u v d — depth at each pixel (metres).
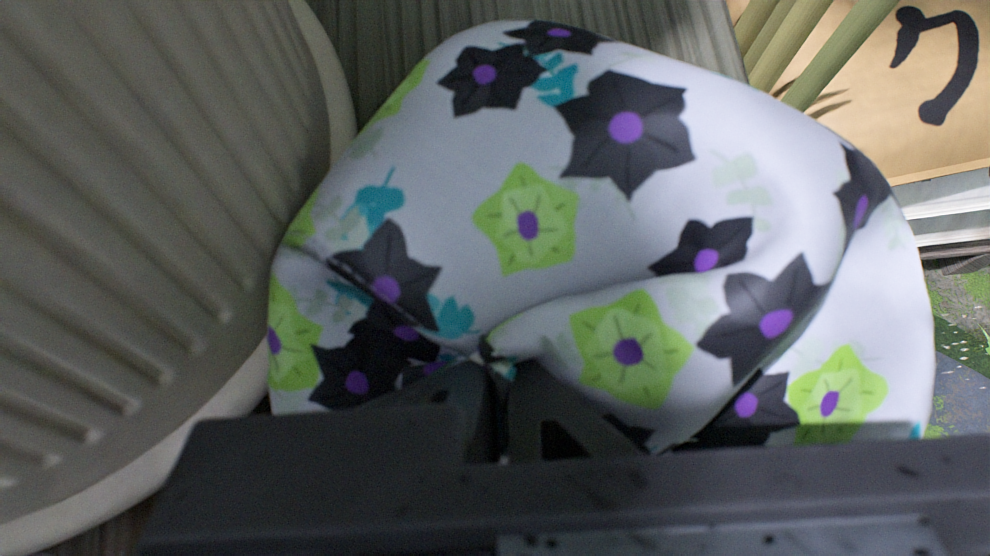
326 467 0.074
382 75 0.203
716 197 0.124
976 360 1.006
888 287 0.142
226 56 0.105
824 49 0.460
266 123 0.122
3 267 0.084
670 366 0.119
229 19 0.107
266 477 0.074
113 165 0.088
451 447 0.075
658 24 0.217
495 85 0.127
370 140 0.130
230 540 0.069
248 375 0.143
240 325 0.135
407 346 0.143
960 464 0.068
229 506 0.071
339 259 0.121
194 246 0.110
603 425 0.109
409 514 0.069
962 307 1.033
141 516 0.158
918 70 0.690
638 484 0.069
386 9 0.211
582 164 0.119
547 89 0.124
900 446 0.070
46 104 0.076
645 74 0.124
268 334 0.132
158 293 0.108
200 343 0.127
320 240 0.122
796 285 0.116
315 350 0.133
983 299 1.040
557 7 0.216
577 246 0.123
